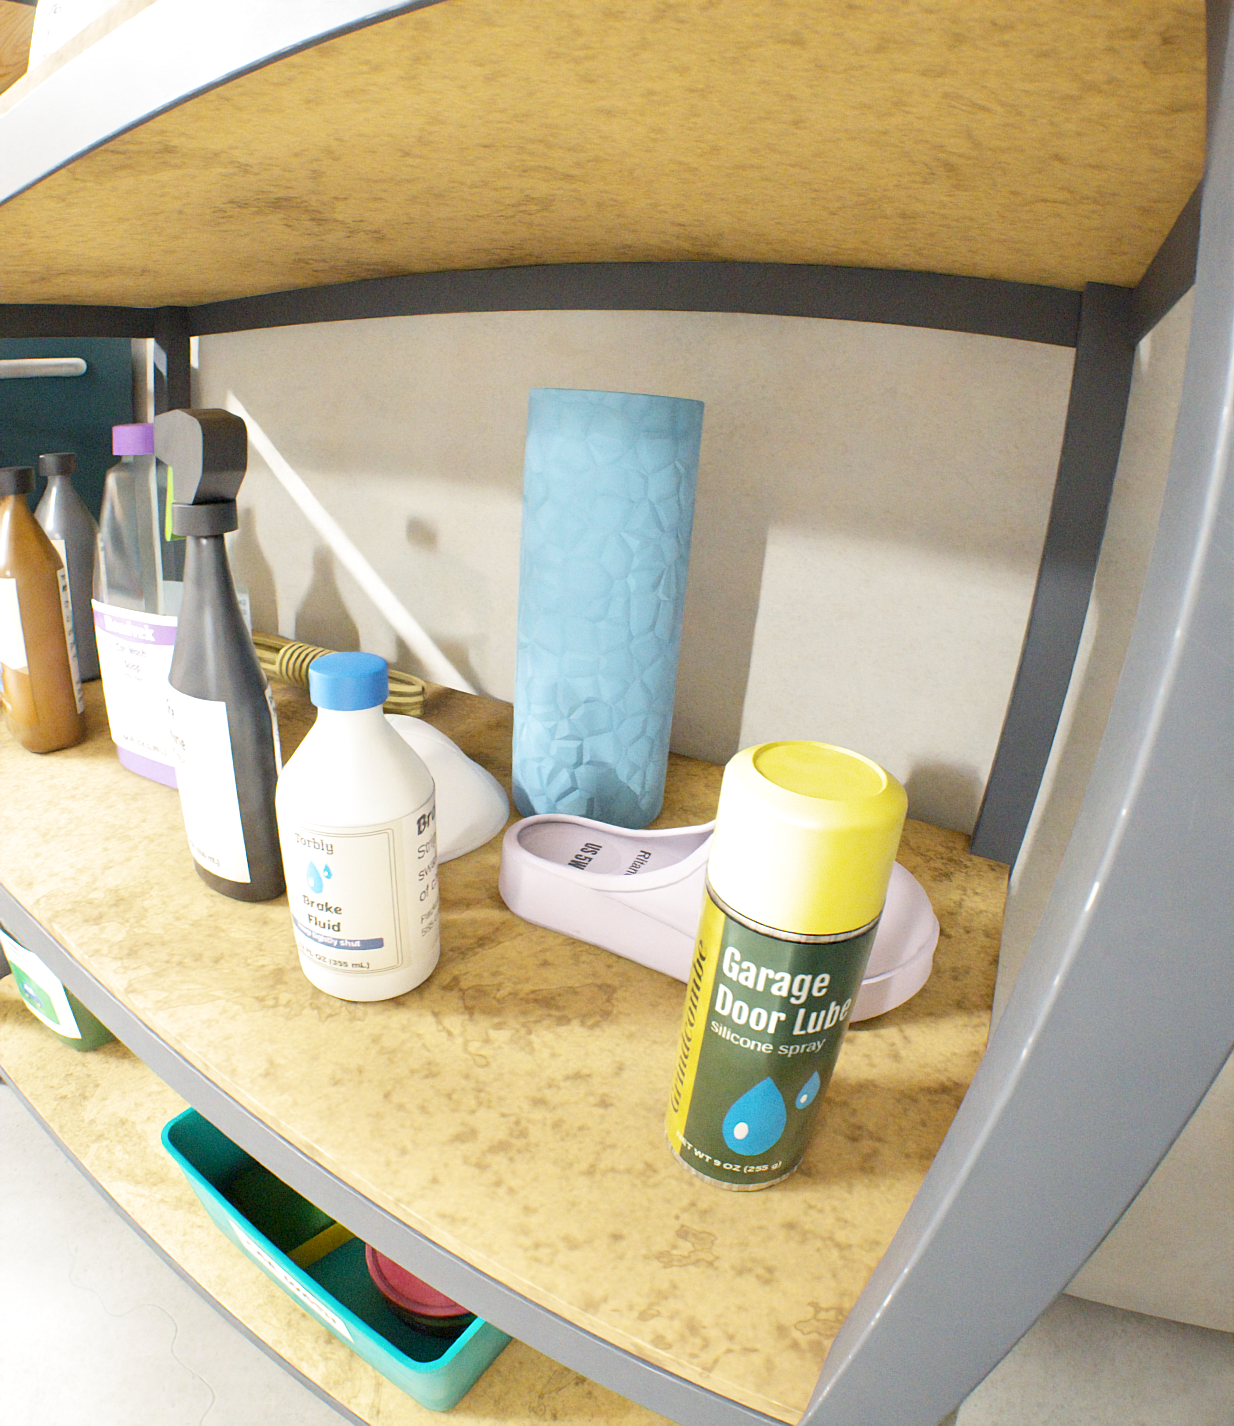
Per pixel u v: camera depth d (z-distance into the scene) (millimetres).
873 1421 164
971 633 532
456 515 718
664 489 440
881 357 505
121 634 475
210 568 356
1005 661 525
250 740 373
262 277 629
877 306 473
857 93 210
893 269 482
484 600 730
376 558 782
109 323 736
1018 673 474
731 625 620
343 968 334
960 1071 328
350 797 309
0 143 198
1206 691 90
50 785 492
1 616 489
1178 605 91
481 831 491
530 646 483
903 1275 143
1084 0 125
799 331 526
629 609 458
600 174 332
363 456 753
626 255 522
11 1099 736
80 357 808
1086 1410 505
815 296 490
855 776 232
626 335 589
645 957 386
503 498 688
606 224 433
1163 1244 569
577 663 468
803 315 498
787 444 556
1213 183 85
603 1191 263
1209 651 88
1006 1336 134
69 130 175
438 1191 255
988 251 373
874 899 224
